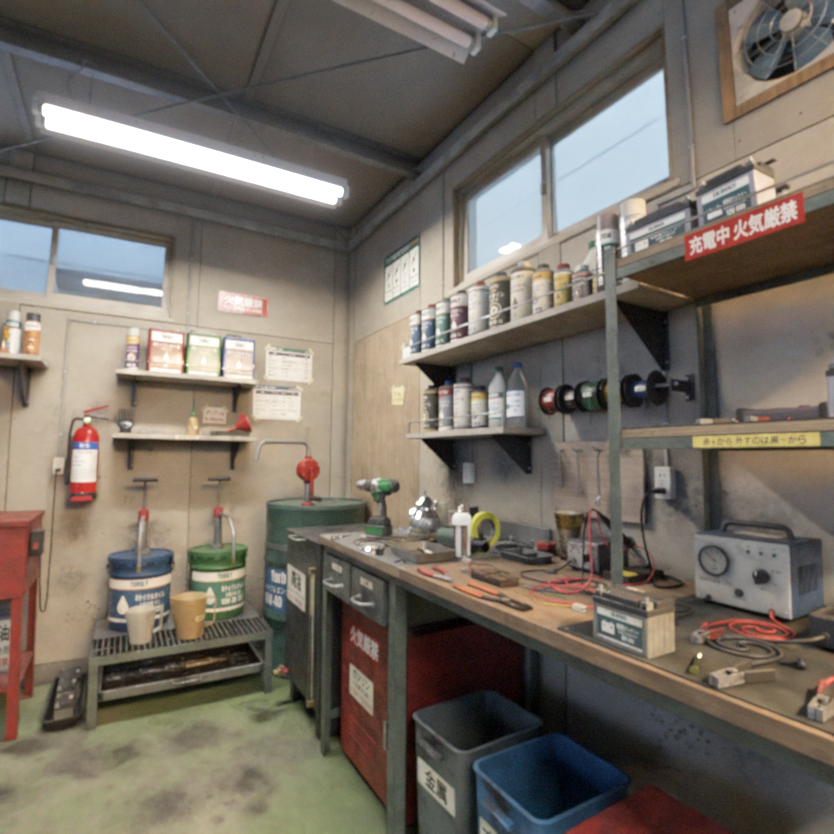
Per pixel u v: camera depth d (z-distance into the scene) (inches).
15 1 65.74
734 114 48.55
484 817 44.28
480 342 70.28
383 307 116.24
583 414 63.96
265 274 123.83
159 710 87.19
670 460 53.34
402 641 57.61
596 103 68.16
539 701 67.86
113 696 82.38
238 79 81.27
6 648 82.02
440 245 95.83
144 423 108.10
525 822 39.63
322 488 127.76
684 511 51.69
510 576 48.67
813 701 23.16
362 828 59.79
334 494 129.18
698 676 27.54
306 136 90.63
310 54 76.09
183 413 112.26
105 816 60.50
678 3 54.46
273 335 123.89
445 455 87.30
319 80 81.58
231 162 82.39
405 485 103.10
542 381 70.41
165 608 98.17
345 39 73.24
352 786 67.74
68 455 97.33
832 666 28.56
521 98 76.12
